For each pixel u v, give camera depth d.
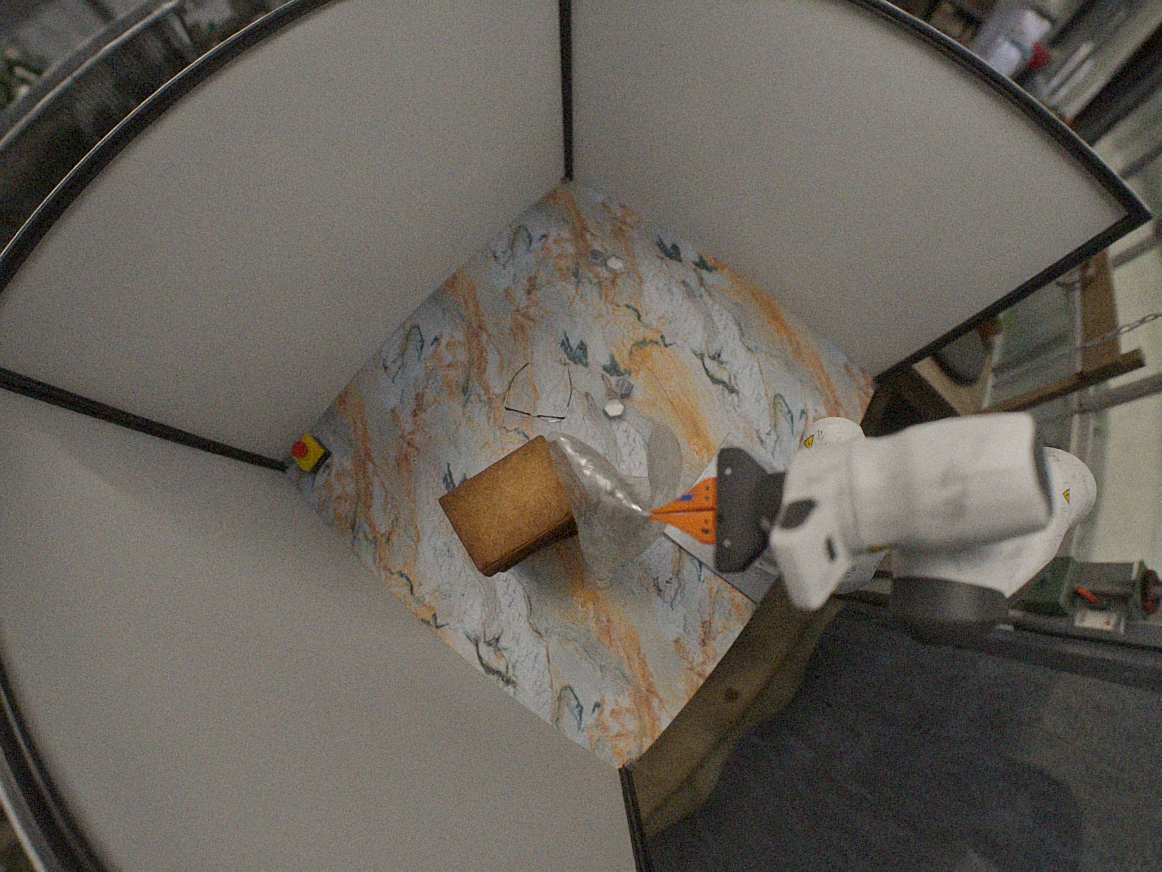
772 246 0.826
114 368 0.358
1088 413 0.671
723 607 0.778
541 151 0.886
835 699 0.849
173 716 0.196
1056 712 0.307
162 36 0.376
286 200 0.468
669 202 0.922
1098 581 0.398
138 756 0.145
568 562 0.802
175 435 0.503
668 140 0.751
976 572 0.196
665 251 0.993
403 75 0.463
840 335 0.892
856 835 0.454
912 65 0.322
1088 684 0.286
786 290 0.909
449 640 0.758
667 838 0.860
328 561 0.675
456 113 0.607
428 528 0.816
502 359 0.910
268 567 0.499
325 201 0.531
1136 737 0.187
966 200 0.420
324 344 0.749
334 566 0.678
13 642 0.116
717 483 0.346
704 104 0.617
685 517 0.370
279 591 0.476
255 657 0.336
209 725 0.219
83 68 0.219
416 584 0.786
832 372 0.913
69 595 0.181
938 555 0.218
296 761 0.261
